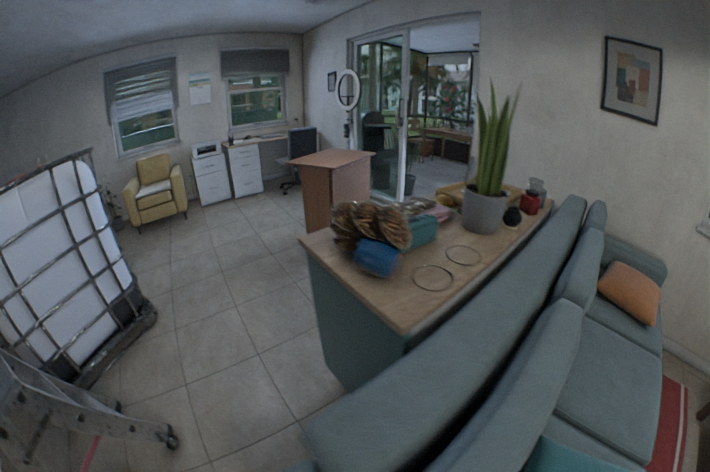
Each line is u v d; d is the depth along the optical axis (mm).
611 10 707
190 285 1657
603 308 884
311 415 936
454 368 376
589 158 1241
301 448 789
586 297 470
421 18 1818
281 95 3680
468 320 472
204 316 1406
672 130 712
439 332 454
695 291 710
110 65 1738
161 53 2171
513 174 1737
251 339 1298
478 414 303
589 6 807
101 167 2178
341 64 2874
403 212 853
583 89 1113
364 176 2237
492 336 430
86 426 294
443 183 3931
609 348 682
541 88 1340
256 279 1788
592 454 360
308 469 351
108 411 485
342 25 2609
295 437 831
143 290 1527
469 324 463
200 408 863
